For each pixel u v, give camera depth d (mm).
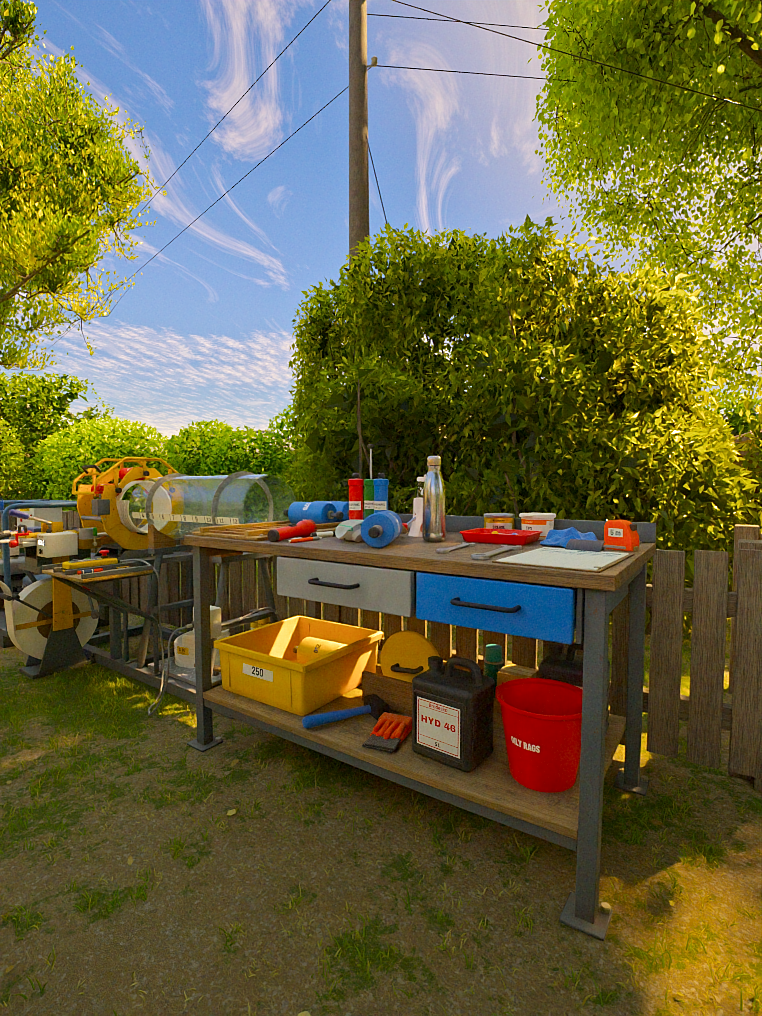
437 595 1167
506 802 1117
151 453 7979
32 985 862
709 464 2751
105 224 10154
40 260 8259
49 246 7435
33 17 6763
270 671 1605
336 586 1286
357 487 1760
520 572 1053
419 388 3879
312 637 1959
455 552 1283
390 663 1662
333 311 5082
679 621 1554
